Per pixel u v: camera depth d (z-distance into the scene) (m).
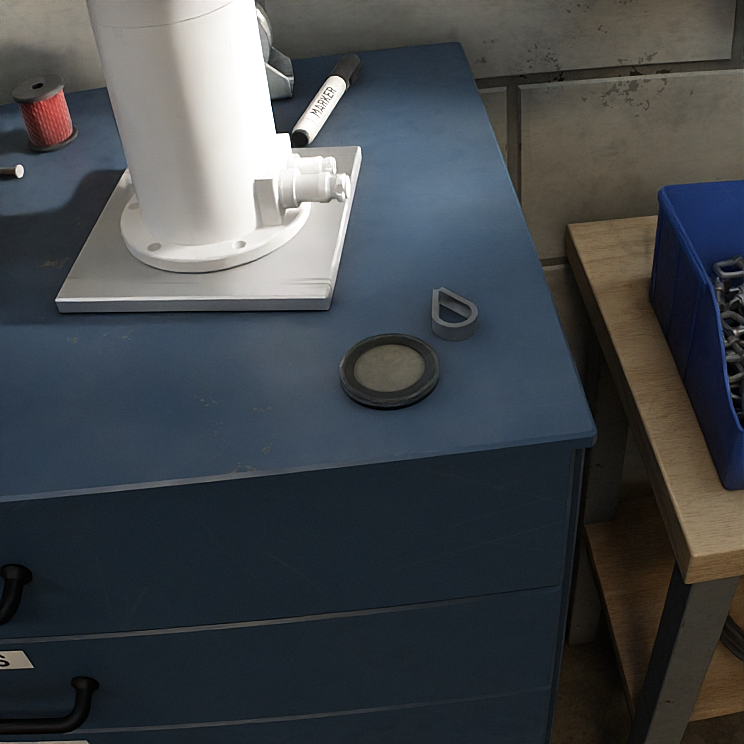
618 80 0.894
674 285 0.786
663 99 0.910
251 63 0.544
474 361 0.528
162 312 0.584
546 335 0.538
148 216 0.598
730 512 0.691
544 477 0.503
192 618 0.567
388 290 0.580
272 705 0.646
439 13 0.838
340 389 0.521
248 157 0.569
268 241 0.592
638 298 0.880
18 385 0.546
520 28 0.852
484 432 0.488
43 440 0.511
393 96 0.764
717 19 0.855
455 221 0.627
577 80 0.895
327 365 0.536
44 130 0.743
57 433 0.514
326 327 0.560
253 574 0.541
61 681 0.611
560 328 0.541
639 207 0.994
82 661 0.595
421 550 0.537
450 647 0.610
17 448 0.508
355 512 0.510
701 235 0.834
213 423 0.510
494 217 0.627
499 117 0.913
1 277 0.629
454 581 0.560
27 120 0.739
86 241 0.629
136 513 0.498
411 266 0.595
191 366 0.545
